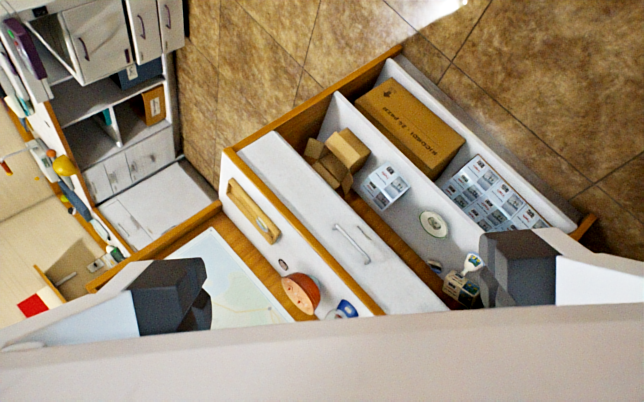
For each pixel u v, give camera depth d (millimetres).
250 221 1553
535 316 51
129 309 88
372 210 1912
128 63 2888
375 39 1944
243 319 1592
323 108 1724
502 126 1738
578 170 1630
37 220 4457
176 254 1642
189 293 95
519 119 1674
